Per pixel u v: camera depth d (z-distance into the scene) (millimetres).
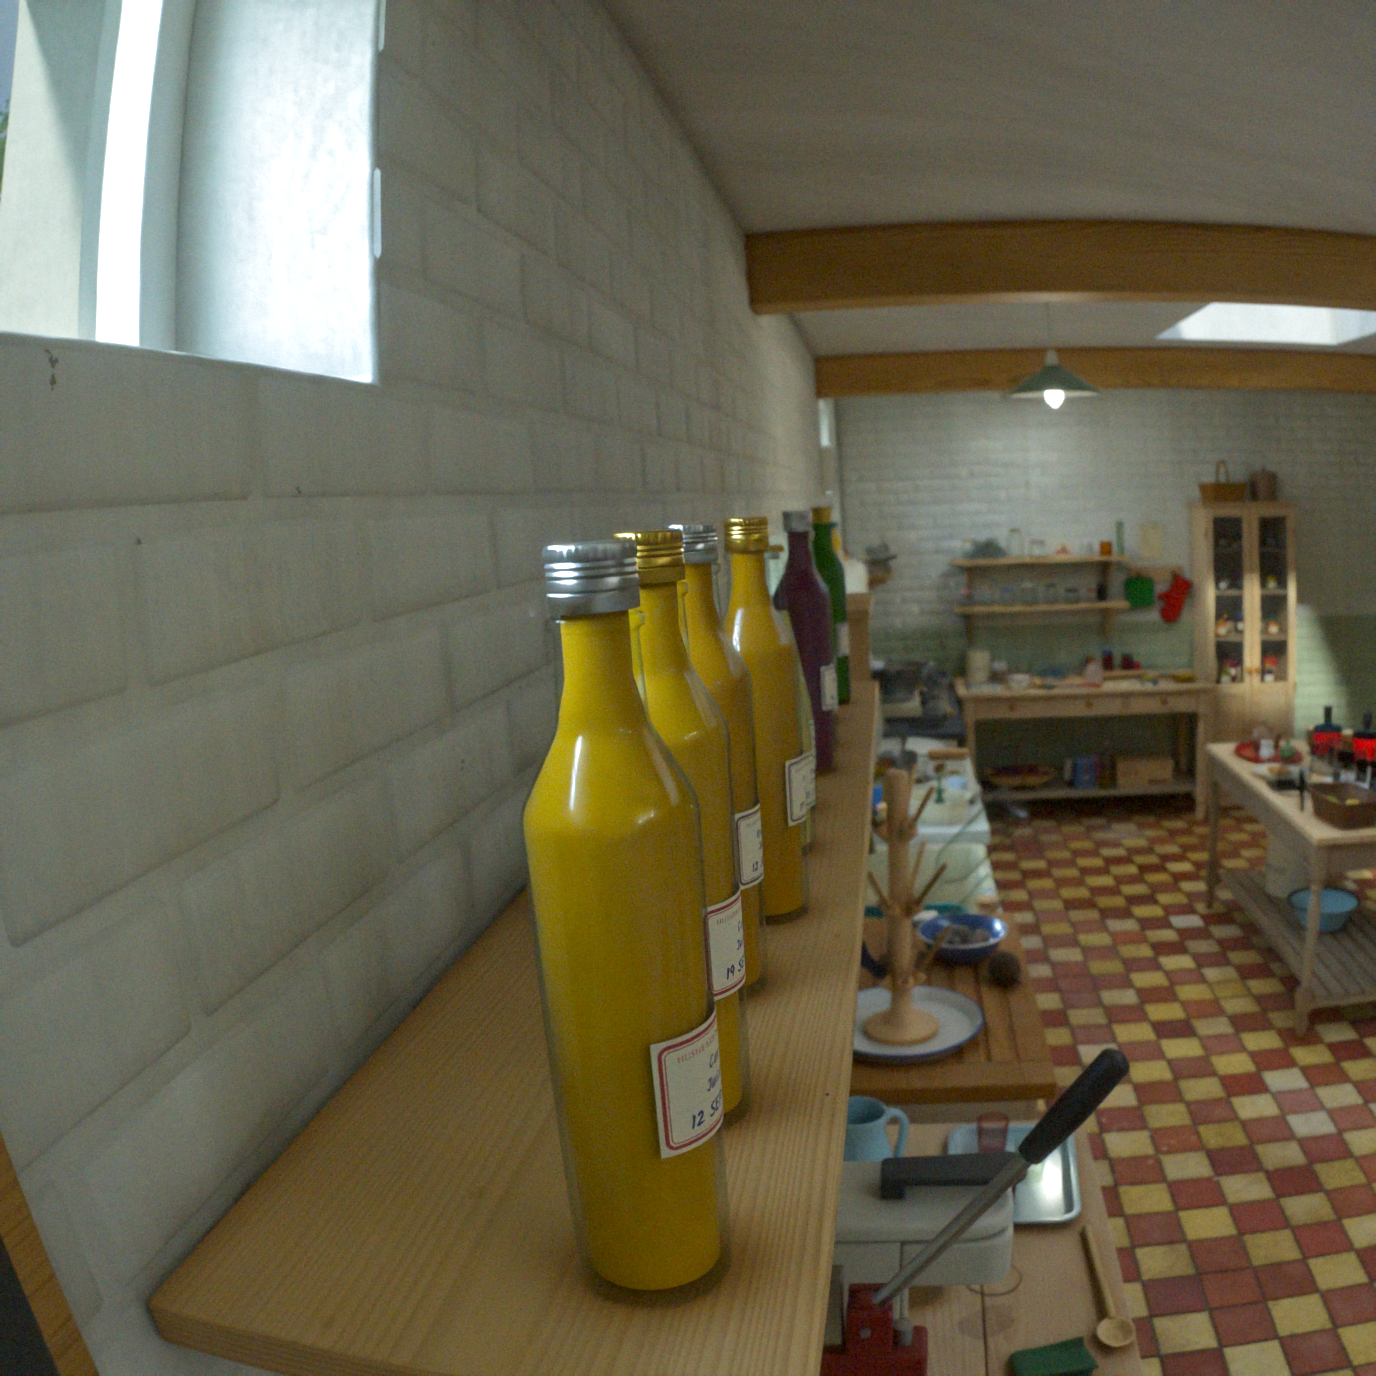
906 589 6960
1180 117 1652
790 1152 492
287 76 639
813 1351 355
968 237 2503
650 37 1348
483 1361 351
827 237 2550
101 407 394
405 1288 394
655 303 1509
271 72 640
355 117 638
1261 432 6466
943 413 6747
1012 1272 1470
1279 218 2291
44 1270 299
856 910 799
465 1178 478
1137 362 4824
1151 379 4827
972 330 4316
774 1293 390
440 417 758
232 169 655
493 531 869
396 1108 542
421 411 727
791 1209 446
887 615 7004
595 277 1186
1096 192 2198
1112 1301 1364
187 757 459
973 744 6474
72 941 373
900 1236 1037
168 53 616
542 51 987
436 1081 572
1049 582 6825
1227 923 4803
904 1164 1097
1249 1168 2917
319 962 571
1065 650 6882
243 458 507
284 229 657
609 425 1249
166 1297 369
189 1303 368
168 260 660
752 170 2040
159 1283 385
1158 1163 3038
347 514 626
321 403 587
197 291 673
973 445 6754
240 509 511
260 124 647
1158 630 6773
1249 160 1858
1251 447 6492
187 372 455
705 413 1914
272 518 542
